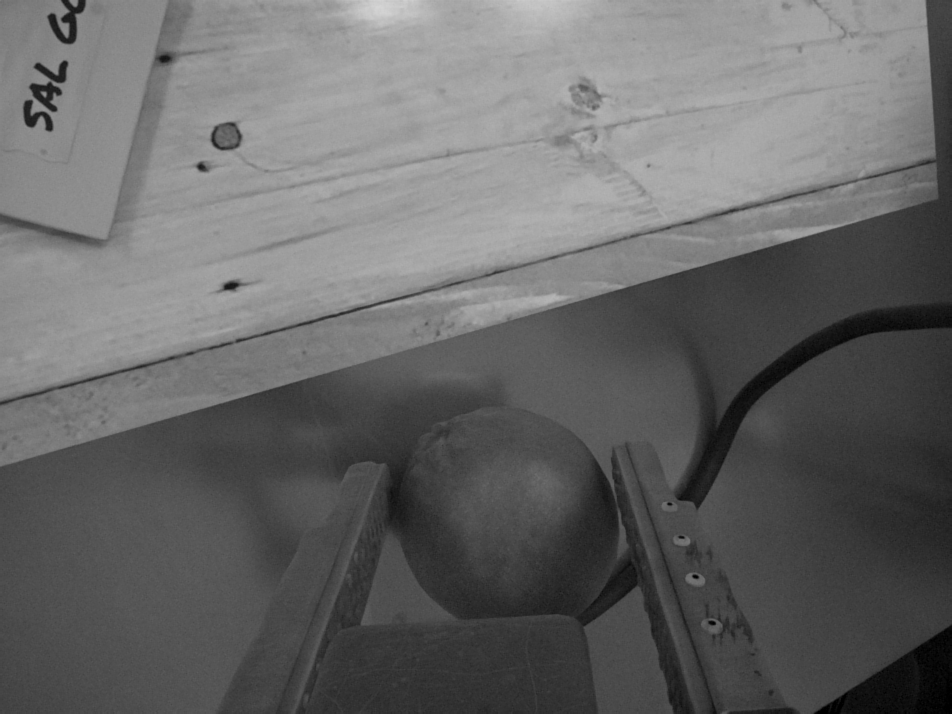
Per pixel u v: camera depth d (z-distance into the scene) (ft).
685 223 0.835
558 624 0.268
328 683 0.253
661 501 0.528
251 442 0.671
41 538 0.609
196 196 0.621
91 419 0.610
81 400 0.605
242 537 0.679
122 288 0.607
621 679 0.893
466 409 0.756
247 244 0.643
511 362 0.770
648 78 0.788
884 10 0.920
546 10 0.729
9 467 0.592
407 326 0.714
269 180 0.643
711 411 0.893
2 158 0.539
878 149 0.948
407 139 0.689
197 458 0.653
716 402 0.894
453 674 0.250
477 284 0.739
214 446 0.658
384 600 0.748
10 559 0.601
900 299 1.009
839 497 1.012
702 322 0.868
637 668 0.902
